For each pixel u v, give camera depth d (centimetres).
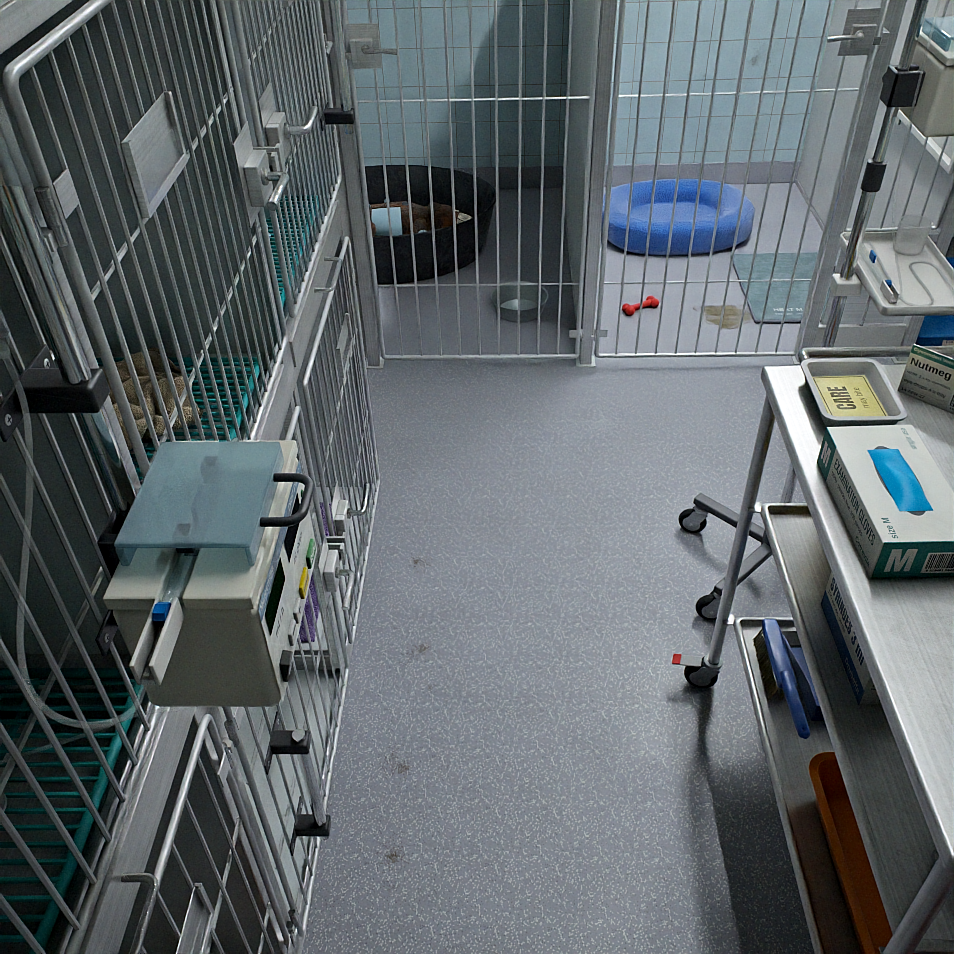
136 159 83.5
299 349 154.7
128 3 84.6
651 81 388.5
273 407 137.6
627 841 182.6
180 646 64.4
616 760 196.2
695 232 358.6
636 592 232.0
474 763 196.5
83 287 74.6
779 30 374.8
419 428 286.0
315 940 170.1
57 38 70.7
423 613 228.6
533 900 174.4
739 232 363.0
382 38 380.5
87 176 76.3
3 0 67.9
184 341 145.6
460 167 414.5
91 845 84.9
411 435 283.4
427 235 341.5
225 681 66.9
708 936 168.8
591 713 205.2
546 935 169.6
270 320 142.6
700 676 205.8
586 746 198.9
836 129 364.5
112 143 125.4
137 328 85.7
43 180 68.8
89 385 63.9
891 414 142.5
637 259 365.4
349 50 245.3
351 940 169.9
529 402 294.8
